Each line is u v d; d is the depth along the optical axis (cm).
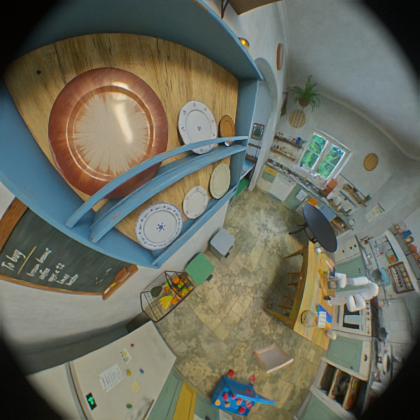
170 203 37.7
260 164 197.6
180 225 46.9
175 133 24.0
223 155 33.9
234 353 45.5
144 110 12.3
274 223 189.7
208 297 105.3
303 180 172.1
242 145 48.4
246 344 52.7
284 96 92.9
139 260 25.3
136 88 7.9
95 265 15.5
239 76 20.4
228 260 143.9
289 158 184.1
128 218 24.7
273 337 50.2
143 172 18.5
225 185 69.4
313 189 153.6
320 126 77.3
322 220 105.4
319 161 122.5
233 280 121.4
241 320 79.1
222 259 145.4
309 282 49.1
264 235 171.5
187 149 20.6
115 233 19.9
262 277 118.9
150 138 16.7
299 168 173.5
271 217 201.8
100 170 10.4
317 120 75.8
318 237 85.1
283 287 99.8
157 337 50.6
